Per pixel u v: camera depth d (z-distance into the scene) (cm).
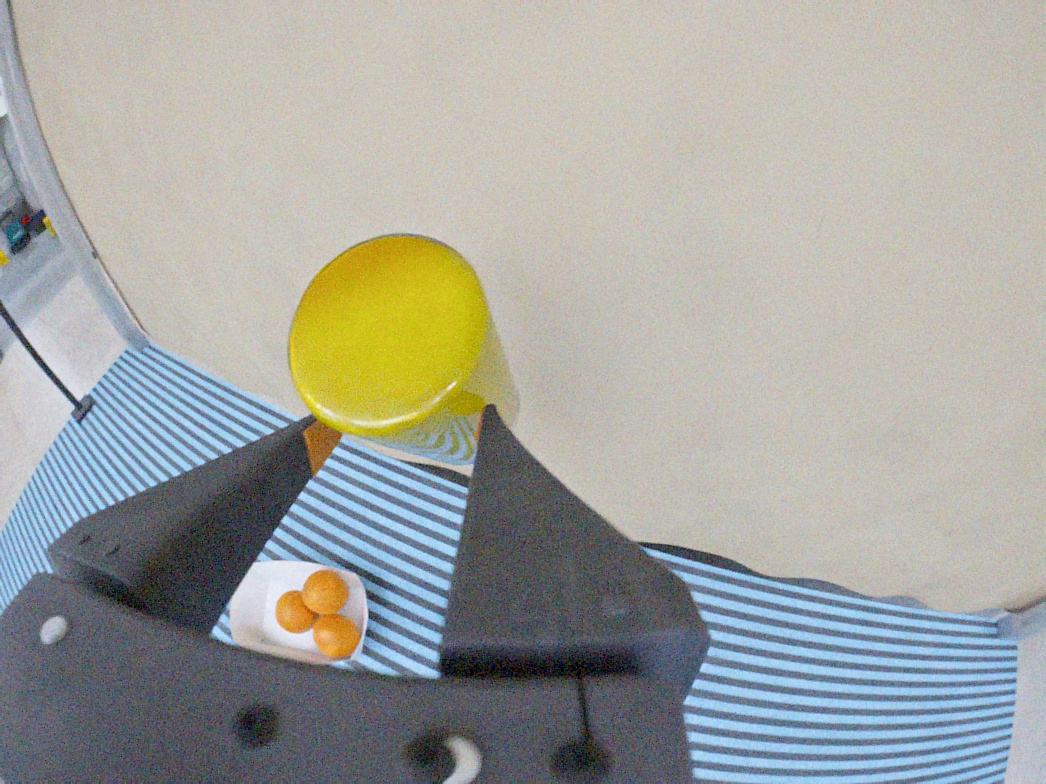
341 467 52.4
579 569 6.4
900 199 13.4
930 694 29.7
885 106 10.7
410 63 16.9
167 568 5.7
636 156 16.7
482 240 24.1
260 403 58.6
